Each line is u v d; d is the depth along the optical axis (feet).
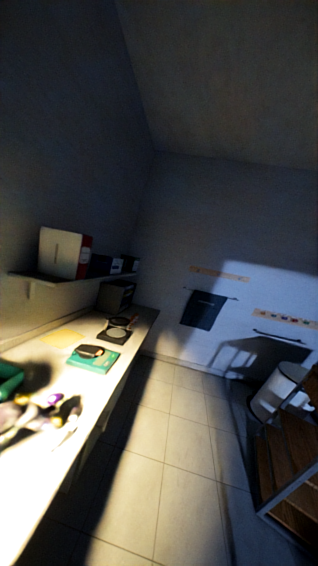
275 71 2.312
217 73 2.473
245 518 2.632
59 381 2.027
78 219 2.786
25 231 2.021
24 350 2.439
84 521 2.288
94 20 1.844
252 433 4.116
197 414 4.334
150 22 2.084
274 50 2.106
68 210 2.516
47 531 2.151
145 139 3.822
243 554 2.285
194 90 2.775
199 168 4.425
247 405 4.980
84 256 2.264
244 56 2.222
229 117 3.123
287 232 4.508
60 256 2.207
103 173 2.931
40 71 1.572
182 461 3.225
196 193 4.607
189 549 2.236
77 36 1.749
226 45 2.151
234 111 2.990
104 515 2.375
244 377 6.006
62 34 1.622
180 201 4.734
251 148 3.752
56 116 1.854
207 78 2.563
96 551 2.081
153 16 2.027
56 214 2.343
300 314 5.077
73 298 3.542
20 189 1.795
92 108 2.238
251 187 4.352
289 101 2.648
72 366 2.317
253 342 5.604
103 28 1.970
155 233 5.111
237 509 2.715
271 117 2.961
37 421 1.216
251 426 4.307
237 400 5.115
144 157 4.102
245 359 5.842
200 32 2.081
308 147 3.421
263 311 5.205
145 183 4.737
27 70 1.484
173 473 3.012
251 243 4.737
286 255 4.674
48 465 1.257
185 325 5.545
